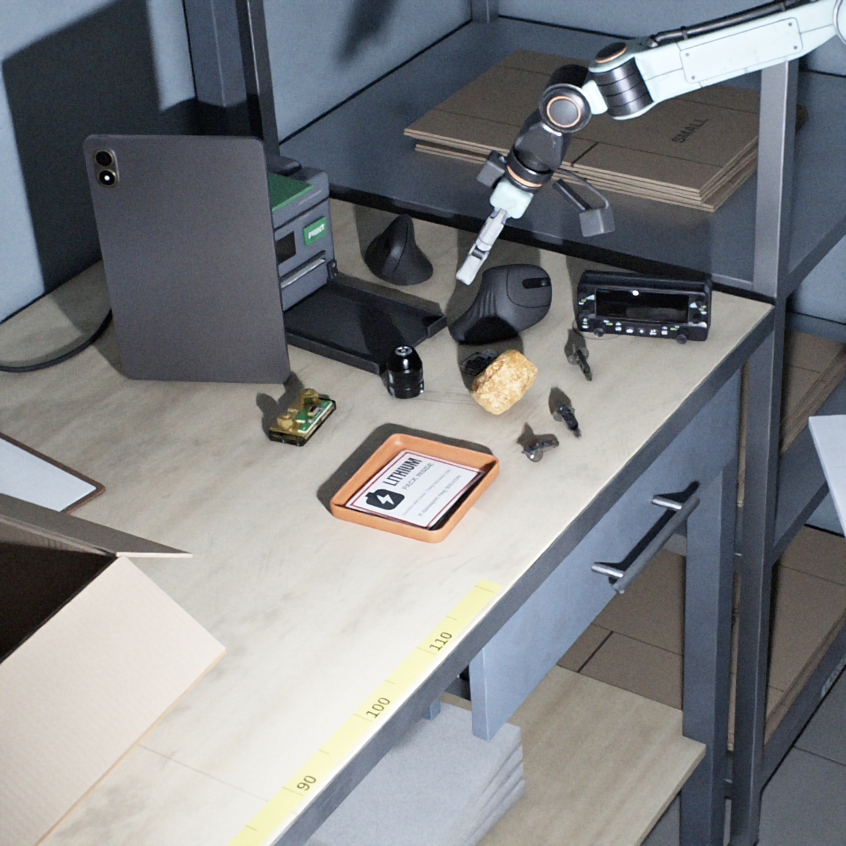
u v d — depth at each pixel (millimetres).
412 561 1705
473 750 2278
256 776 1483
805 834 2590
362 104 2572
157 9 2218
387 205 2339
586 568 1834
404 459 1832
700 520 2197
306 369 1996
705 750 2383
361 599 1663
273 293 1913
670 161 2306
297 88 2497
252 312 1929
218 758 1503
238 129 2320
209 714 1547
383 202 2340
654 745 2382
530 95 2498
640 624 2743
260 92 2364
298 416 1897
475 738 2296
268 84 2374
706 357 1970
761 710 2441
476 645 1633
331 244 2125
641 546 1942
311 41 2497
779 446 2481
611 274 2007
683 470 1988
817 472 2442
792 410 2524
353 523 1759
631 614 2763
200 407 1945
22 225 2118
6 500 1618
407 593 1666
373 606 1654
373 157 2428
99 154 1851
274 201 2009
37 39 2063
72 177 2168
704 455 2029
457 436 1872
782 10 1611
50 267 2176
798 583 2801
